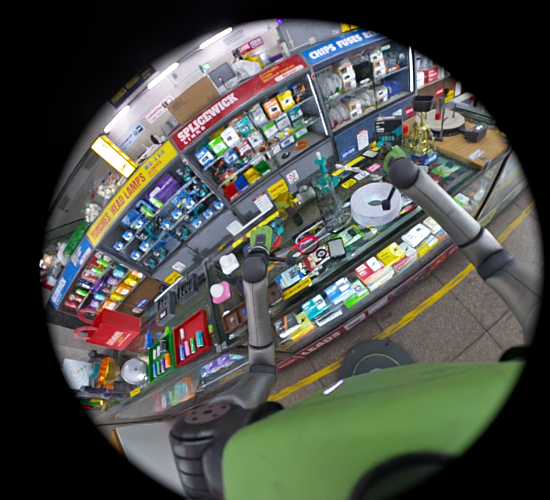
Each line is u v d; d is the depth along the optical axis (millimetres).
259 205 1899
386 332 1206
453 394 73
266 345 495
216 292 652
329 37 1027
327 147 1693
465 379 80
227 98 1118
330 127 1536
